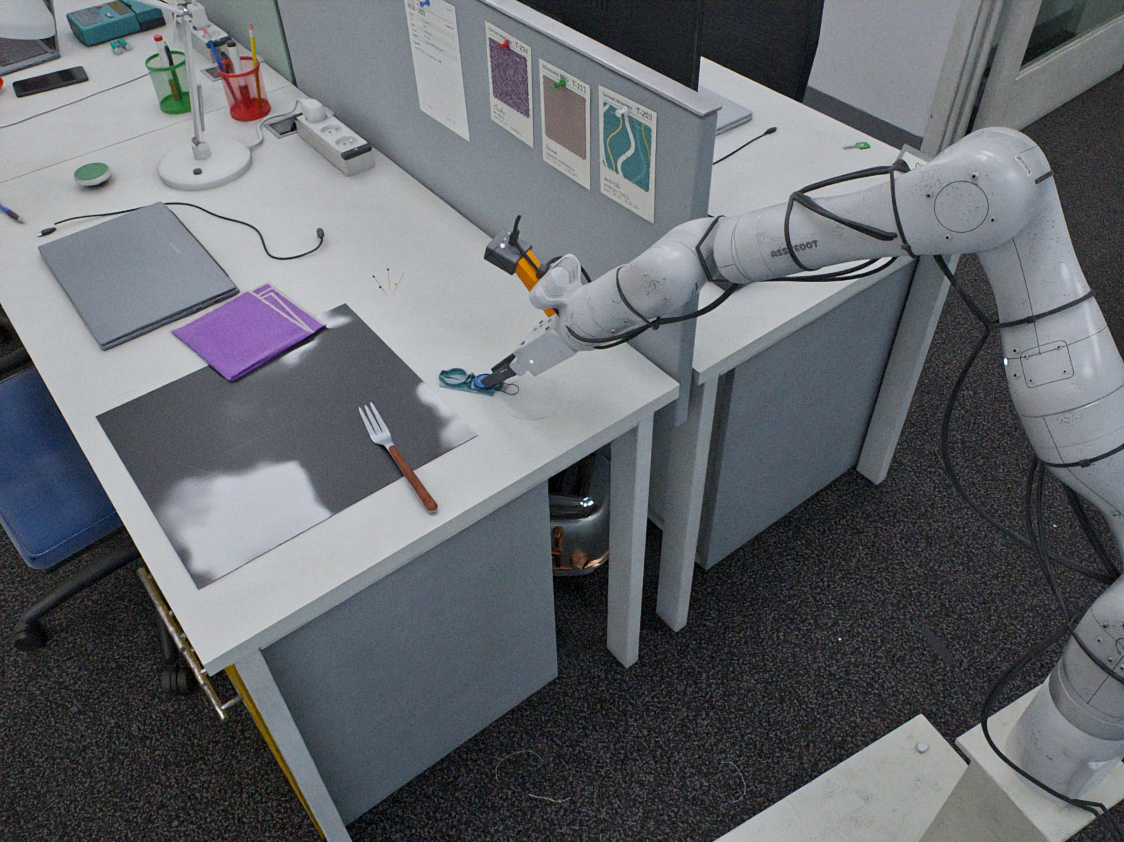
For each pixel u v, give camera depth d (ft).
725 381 5.192
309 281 4.911
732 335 4.499
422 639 4.646
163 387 4.361
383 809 5.384
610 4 4.416
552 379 4.322
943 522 6.698
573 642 6.111
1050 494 6.845
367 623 4.279
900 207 2.585
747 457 5.781
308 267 4.998
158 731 5.765
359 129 5.968
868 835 5.154
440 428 4.116
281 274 4.962
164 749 5.681
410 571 4.259
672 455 5.072
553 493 6.192
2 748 5.718
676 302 3.219
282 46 6.391
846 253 2.774
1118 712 2.875
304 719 4.401
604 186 4.057
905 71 9.790
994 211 2.432
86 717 5.846
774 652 6.012
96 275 4.910
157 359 4.511
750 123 5.931
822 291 4.714
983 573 6.383
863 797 5.301
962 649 5.983
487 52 4.323
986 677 5.841
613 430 4.144
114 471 4.006
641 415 4.219
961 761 5.428
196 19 6.809
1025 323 2.657
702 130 3.418
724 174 5.516
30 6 4.599
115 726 5.797
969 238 2.502
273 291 4.847
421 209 5.357
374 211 5.358
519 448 4.024
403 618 4.438
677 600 5.845
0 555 6.761
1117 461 2.580
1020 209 2.415
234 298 4.816
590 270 4.479
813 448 6.344
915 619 6.148
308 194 5.509
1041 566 2.986
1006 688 5.784
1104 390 2.542
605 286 3.457
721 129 5.828
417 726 5.114
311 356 4.481
